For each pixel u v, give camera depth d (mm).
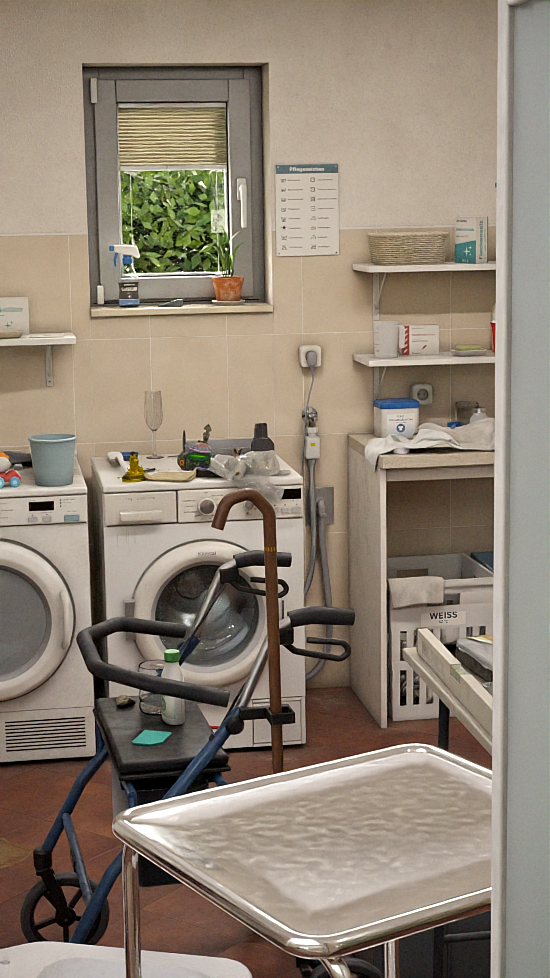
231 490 4958
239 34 5361
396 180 5522
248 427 5581
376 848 2030
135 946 2202
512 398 1163
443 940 3447
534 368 1115
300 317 5547
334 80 5434
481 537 5779
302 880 1939
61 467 4909
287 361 5565
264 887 1921
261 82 5546
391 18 5430
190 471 5112
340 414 5625
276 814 2146
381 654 5284
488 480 5749
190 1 5319
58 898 3705
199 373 5524
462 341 5651
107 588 4951
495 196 5586
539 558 1123
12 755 5015
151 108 5508
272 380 5567
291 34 5387
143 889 4119
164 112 5521
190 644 3688
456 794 2207
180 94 5491
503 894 1229
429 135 5515
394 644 5348
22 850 4378
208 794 2208
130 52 5315
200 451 5112
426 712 5414
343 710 5519
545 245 1083
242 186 5514
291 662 5082
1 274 5366
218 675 5005
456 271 5607
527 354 1128
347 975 1775
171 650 3433
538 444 1114
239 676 5016
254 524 4991
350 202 5510
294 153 5453
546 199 1077
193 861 1999
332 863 1986
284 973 3663
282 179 5456
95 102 5441
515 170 1134
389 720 5406
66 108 5312
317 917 1839
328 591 5657
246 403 5566
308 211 5488
